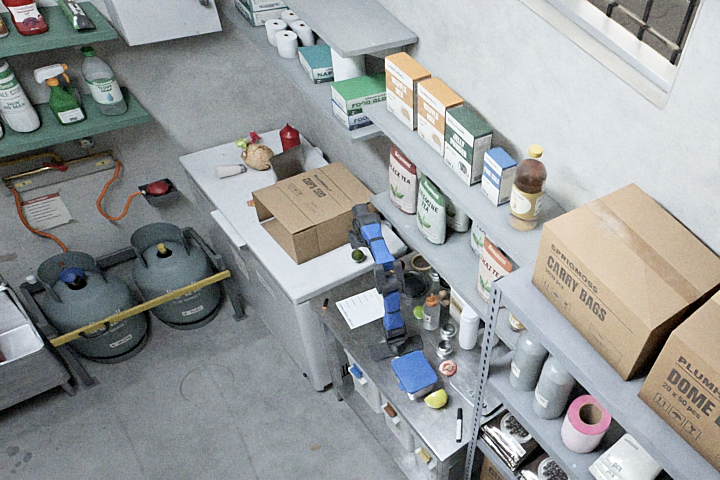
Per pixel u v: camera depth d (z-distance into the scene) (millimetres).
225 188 2705
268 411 2957
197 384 2950
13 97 2052
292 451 2868
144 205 2821
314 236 2496
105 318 2617
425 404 2307
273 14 2436
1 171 2305
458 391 2355
